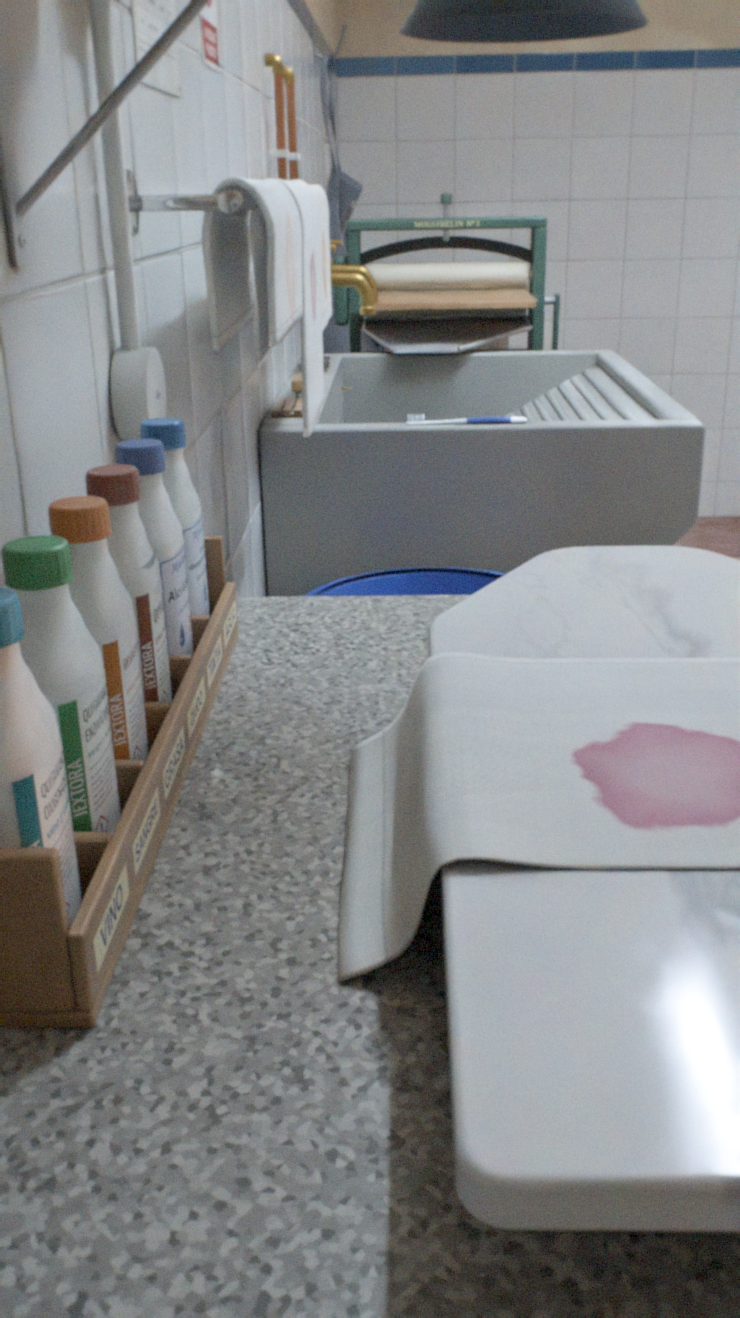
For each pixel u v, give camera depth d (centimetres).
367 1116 42.5
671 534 189.8
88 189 88.5
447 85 404.2
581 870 47.3
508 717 60.2
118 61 97.9
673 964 41.5
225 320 110.3
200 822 62.5
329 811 63.4
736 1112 34.9
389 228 271.5
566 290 428.1
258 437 188.1
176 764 63.8
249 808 63.8
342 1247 37.3
